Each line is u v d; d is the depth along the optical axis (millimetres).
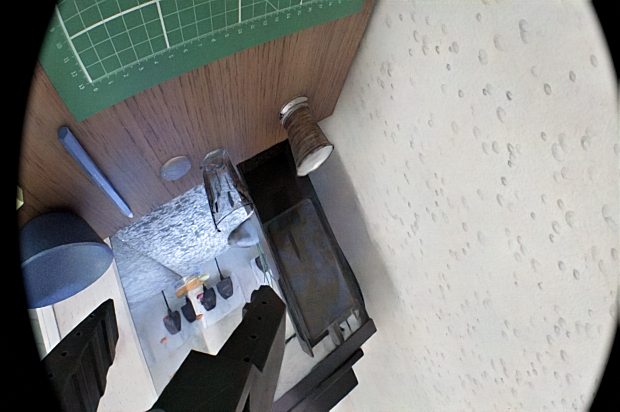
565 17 139
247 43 201
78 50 126
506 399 288
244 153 335
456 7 203
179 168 268
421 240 342
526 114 183
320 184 586
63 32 112
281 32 213
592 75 136
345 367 376
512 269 235
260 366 79
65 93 137
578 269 179
